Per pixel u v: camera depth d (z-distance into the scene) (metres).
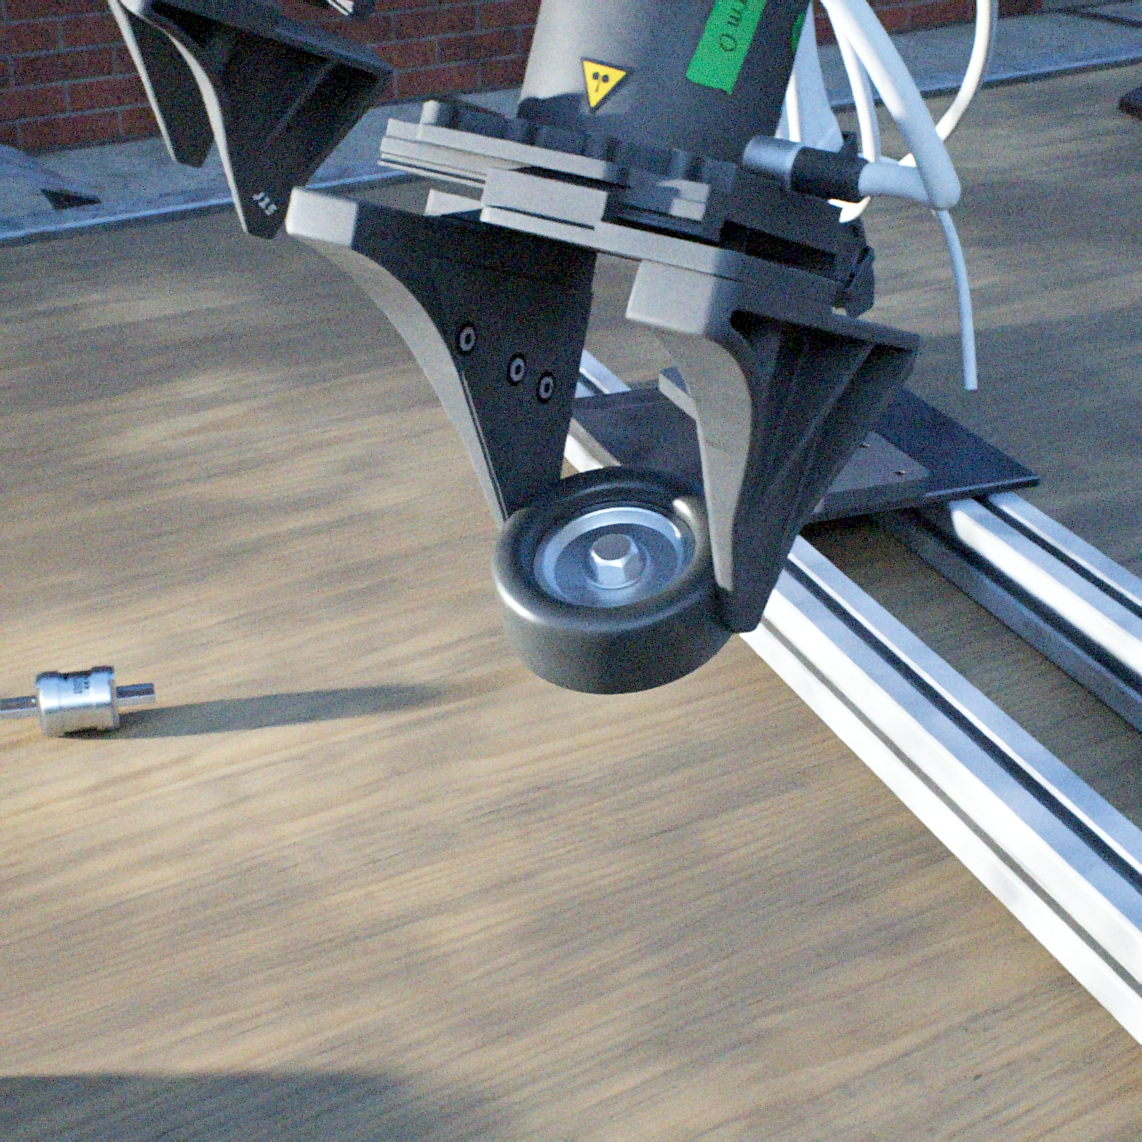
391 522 1.100
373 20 4.468
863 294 1.029
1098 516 1.098
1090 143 1.890
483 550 1.065
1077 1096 0.665
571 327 0.505
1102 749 0.871
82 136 4.198
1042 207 1.683
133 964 0.736
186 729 0.894
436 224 0.449
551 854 0.800
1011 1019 0.702
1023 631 0.962
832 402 0.450
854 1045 0.690
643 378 1.308
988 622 0.983
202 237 1.623
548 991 0.719
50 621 0.993
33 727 0.897
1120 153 1.853
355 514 1.110
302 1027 0.702
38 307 1.458
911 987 0.719
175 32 0.630
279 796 0.842
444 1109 0.662
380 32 4.488
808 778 0.851
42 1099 0.669
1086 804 0.754
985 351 1.350
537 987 0.721
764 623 0.947
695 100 0.417
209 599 1.014
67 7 4.087
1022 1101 0.663
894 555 1.055
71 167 4.018
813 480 0.475
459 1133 0.652
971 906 0.765
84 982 0.726
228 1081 0.676
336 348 1.368
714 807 0.831
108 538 1.084
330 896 0.775
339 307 1.451
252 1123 0.657
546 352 0.497
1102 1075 0.675
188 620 0.993
